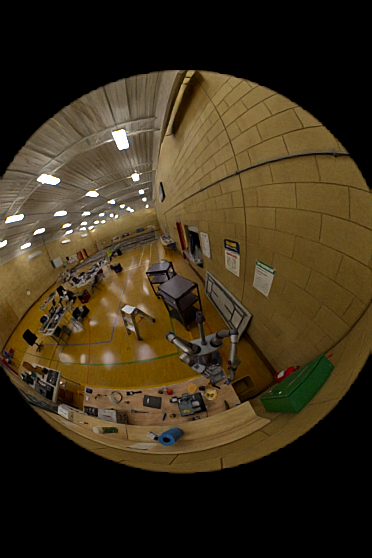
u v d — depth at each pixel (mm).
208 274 3092
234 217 1382
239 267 1675
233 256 1748
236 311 1952
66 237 13402
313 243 497
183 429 285
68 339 2320
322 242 415
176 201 3968
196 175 1811
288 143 240
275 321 1092
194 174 1860
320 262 469
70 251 14325
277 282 995
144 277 5290
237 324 1957
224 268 2188
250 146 556
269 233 930
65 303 4540
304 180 345
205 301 3153
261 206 886
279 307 1010
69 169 2618
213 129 728
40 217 4475
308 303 620
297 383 198
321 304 479
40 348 1605
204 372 636
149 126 2268
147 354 2013
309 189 349
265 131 304
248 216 1127
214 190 1533
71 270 13372
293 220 613
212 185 1515
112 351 2089
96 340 2383
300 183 391
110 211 18699
